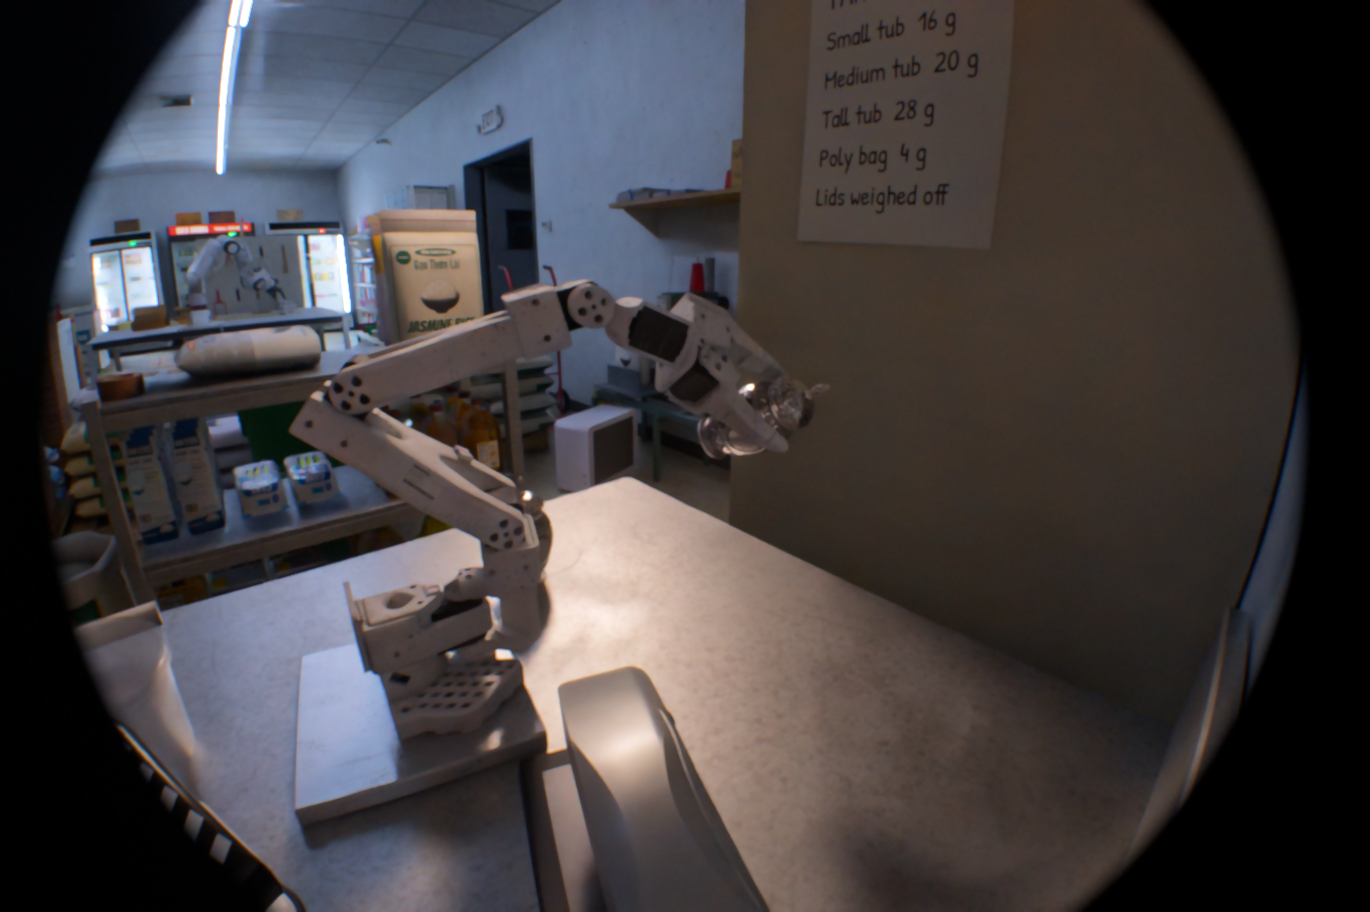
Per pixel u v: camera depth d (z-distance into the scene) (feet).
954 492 1.721
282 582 1.622
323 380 4.491
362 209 28.482
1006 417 1.559
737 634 1.448
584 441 8.975
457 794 0.965
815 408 2.072
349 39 13.097
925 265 1.660
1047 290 1.413
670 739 0.685
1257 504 1.100
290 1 10.408
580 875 0.783
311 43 13.007
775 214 2.047
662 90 10.012
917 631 1.449
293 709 1.132
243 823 0.837
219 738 1.021
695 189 8.919
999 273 1.500
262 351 4.326
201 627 1.374
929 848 0.857
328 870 0.786
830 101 1.779
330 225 30.966
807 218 1.940
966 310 1.592
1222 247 1.080
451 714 1.042
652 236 10.990
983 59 1.396
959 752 1.055
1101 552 1.412
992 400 1.582
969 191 1.511
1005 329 1.517
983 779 0.986
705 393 1.186
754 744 1.100
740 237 2.195
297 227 29.817
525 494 1.616
